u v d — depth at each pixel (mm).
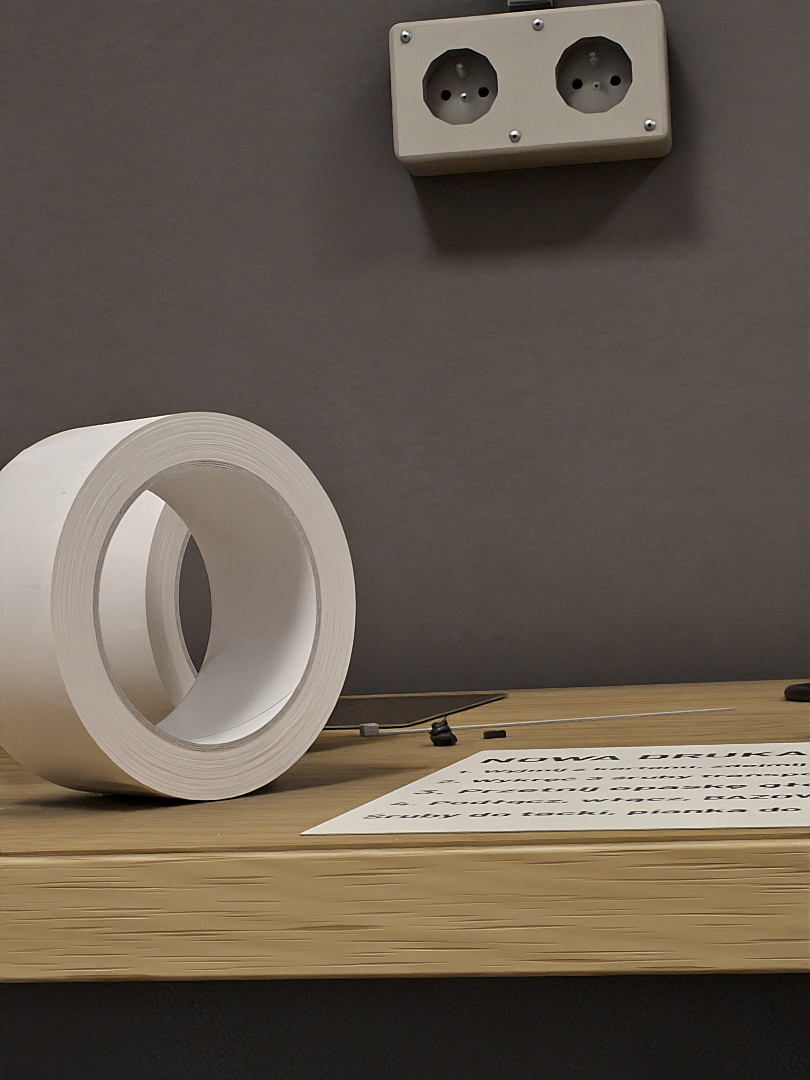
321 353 1077
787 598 1035
